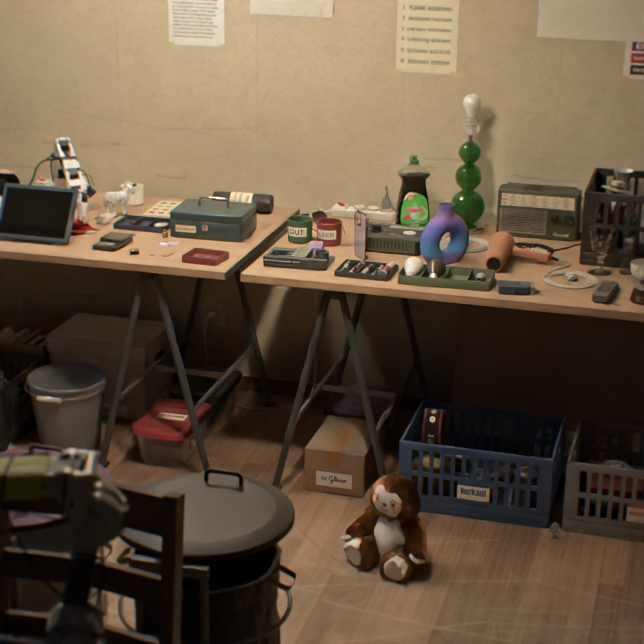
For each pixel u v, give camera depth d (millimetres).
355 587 3947
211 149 5039
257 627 2898
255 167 5016
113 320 5162
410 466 4350
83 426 4715
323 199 4987
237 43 4883
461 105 4741
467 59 4685
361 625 3759
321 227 4499
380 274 4182
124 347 4491
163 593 2525
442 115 4770
